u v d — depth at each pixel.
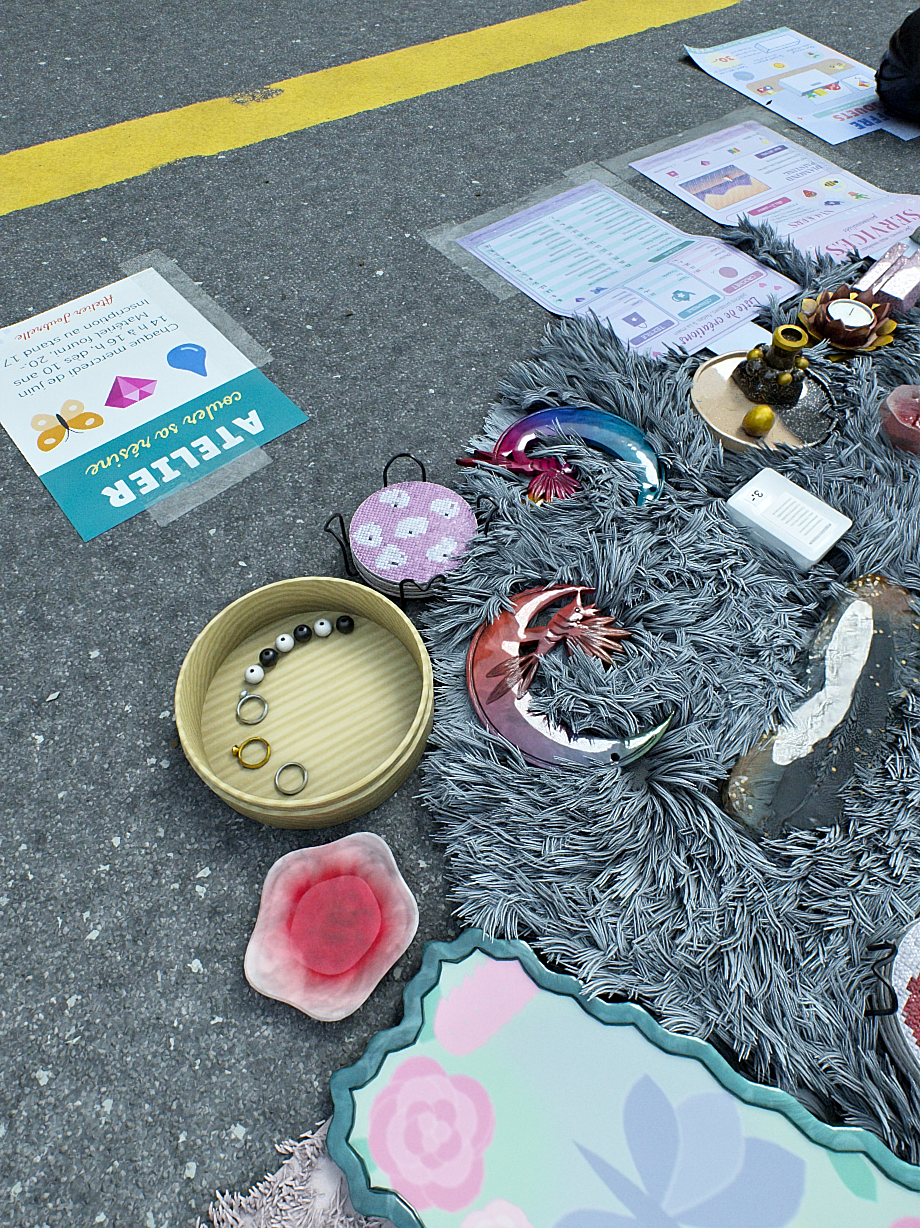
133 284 0.698
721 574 0.463
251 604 0.454
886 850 0.377
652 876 0.379
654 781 0.416
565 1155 0.316
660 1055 0.333
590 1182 0.311
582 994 0.344
